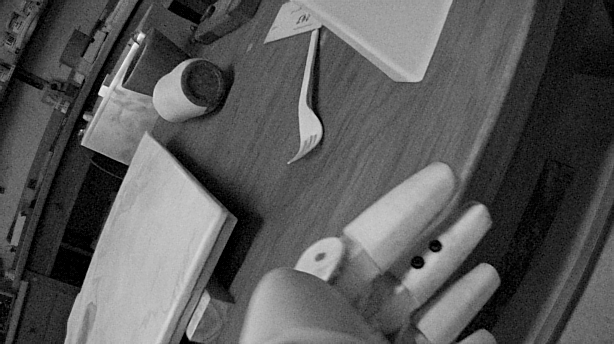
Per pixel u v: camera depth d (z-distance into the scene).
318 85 0.312
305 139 0.291
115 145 1.187
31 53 1.813
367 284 0.089
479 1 0.208
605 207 0.566
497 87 0.180
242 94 0.428
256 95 0.398
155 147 0.471
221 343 0.277
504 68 0.180
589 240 0.571
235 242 0.317
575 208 0.615
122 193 0.530
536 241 0.640
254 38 0.473
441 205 0.092
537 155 0.290
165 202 0.361
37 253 1.489
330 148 0.268
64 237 2.047
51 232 1.506
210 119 0.478
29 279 1.479
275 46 0.412
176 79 0.427
